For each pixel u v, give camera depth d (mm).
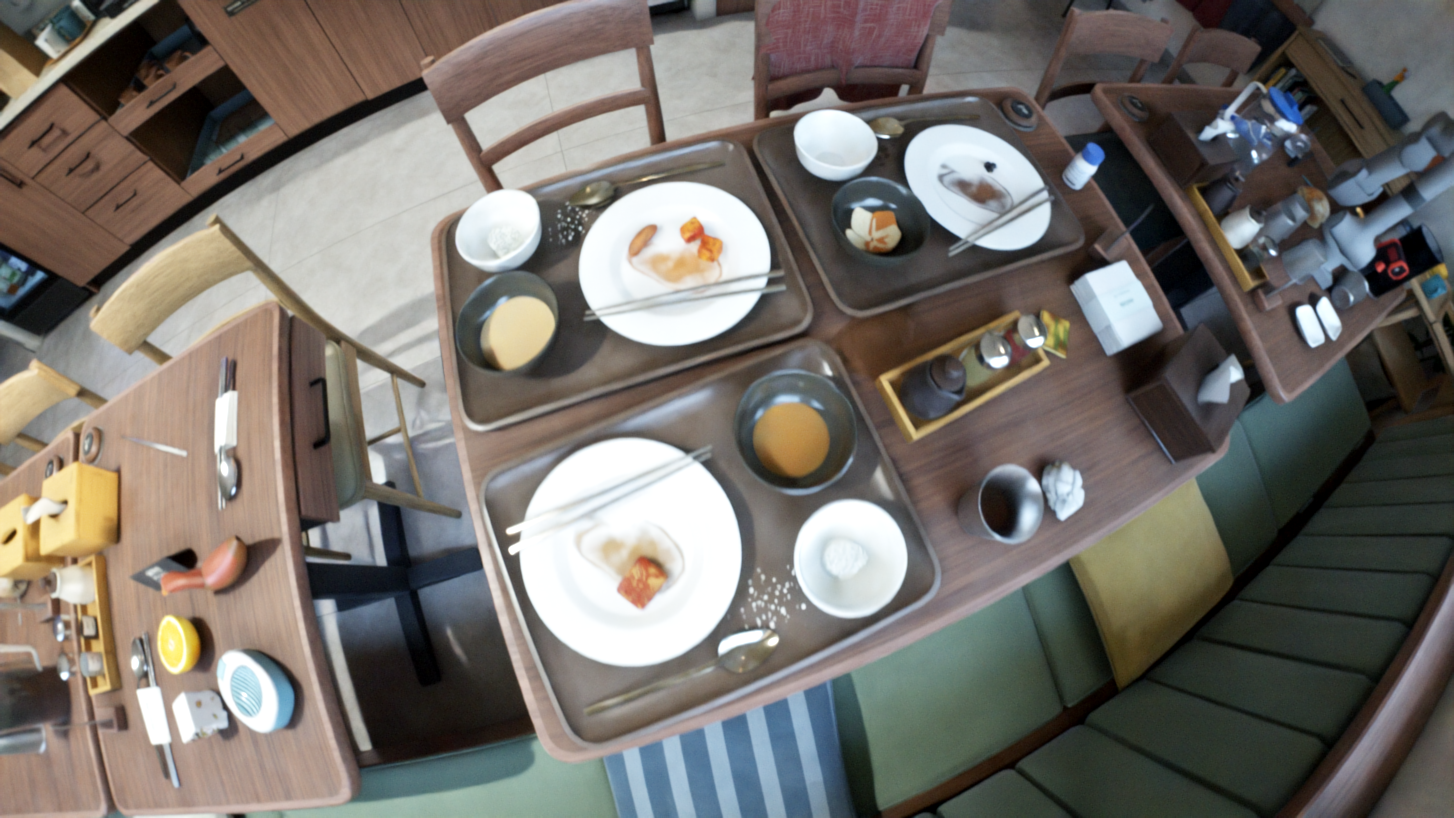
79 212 997
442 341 573
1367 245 587
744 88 1659
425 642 1082
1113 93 788
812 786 610
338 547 1160
